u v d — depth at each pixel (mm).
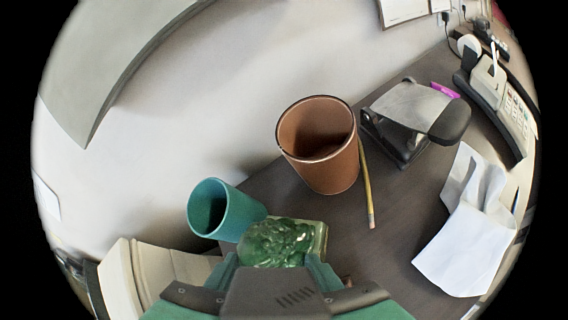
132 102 150
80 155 119
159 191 264
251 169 343
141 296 119
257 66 210
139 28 58
